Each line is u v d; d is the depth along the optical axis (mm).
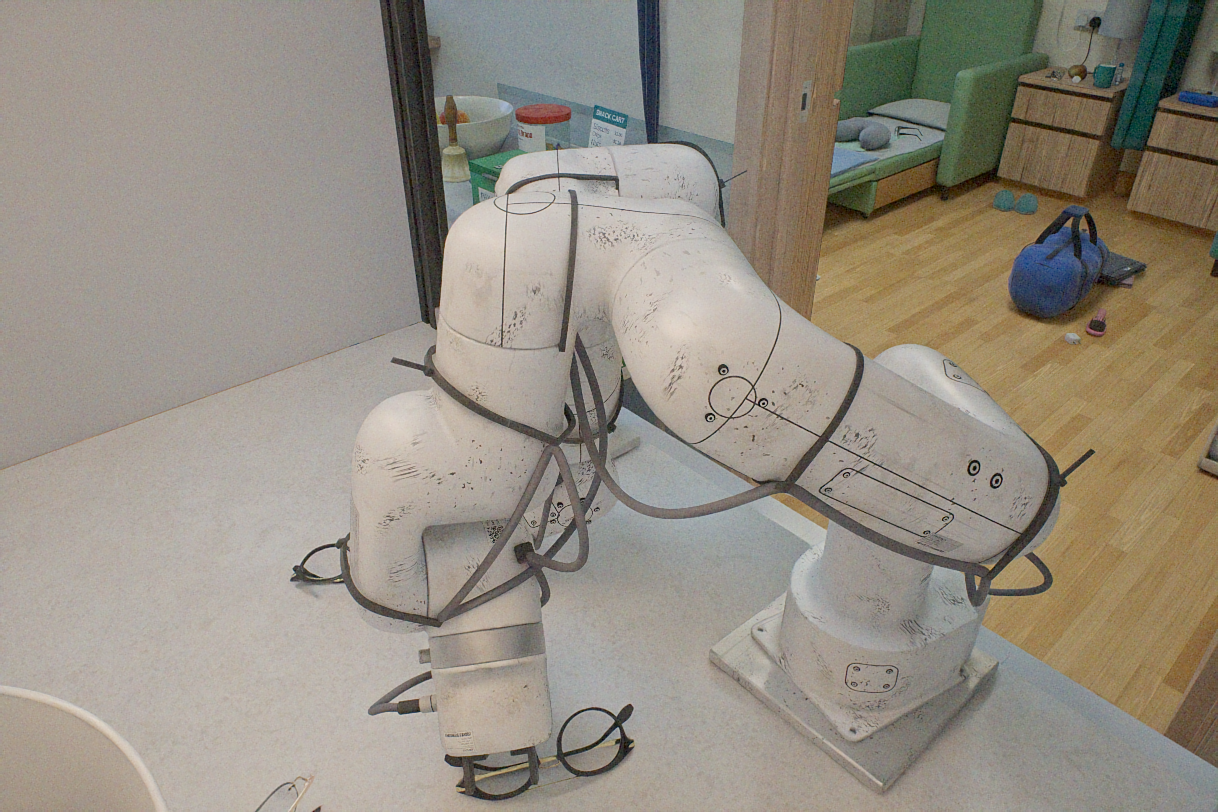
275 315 1075
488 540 544
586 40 1783
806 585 650
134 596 764
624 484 903
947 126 3933
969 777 606
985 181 4398
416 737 639
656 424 1897
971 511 420
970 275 3368
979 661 679
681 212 448
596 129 1574
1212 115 3471
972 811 583
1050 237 3123
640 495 887
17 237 848
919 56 4609
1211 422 2462
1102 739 630
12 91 794
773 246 1670
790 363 365
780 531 837
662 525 846
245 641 719
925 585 603
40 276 877
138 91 867
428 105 1052
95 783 314
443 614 521
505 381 453
